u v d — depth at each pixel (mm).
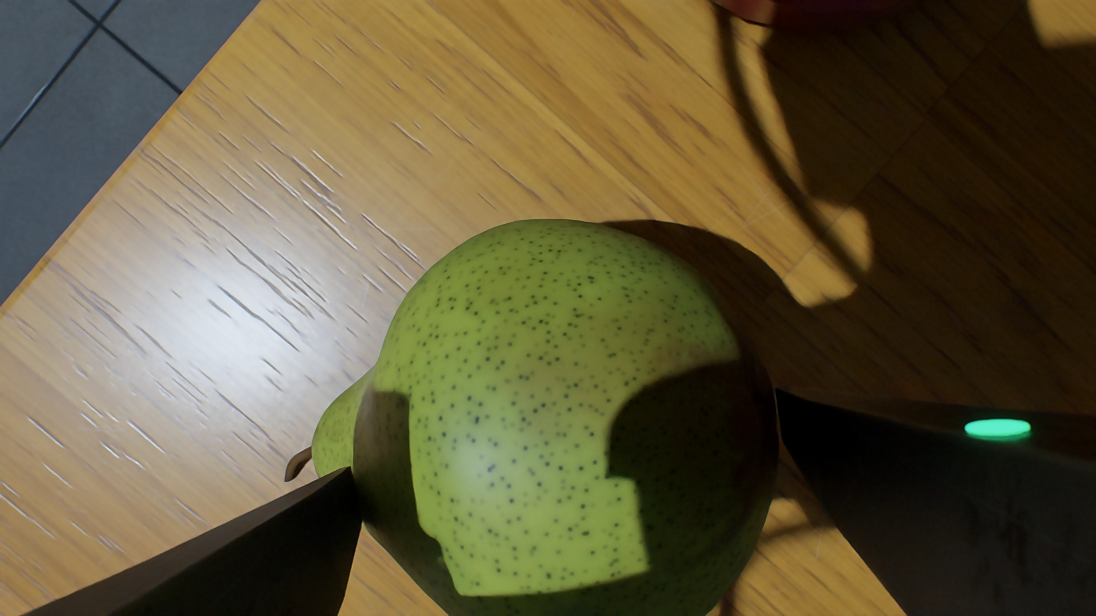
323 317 149
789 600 153
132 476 151
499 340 80
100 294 149
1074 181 149
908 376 151
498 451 76
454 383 79
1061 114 148
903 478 73
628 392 77
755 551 152
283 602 81
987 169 149
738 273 149
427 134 148
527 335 80
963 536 65
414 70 147
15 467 150
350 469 107
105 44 881
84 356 149
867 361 151
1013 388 151
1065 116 148
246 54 147
